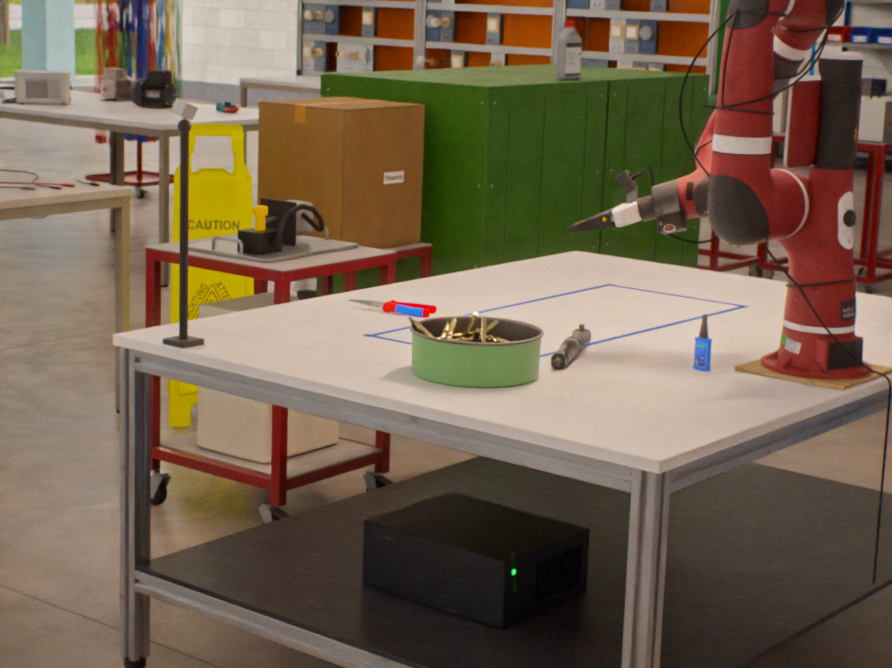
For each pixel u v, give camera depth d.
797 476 4.444
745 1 3.178
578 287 4.275
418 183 6.266
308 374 3.273
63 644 3.817
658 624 2.860
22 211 5.311
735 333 3.778
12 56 26.814
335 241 4.787
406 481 4.290
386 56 11.548
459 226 6.372
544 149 6.539
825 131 3.310
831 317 3.343
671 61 9.932
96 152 13.592
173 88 8.735
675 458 2.802
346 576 3.608
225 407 4.680
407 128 6.170
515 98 6.345
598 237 6.927
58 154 13.367
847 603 3.548
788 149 3.269
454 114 6.318
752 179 3.221
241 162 5.641
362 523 3.955
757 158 3.217
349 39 11.394
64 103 8.741
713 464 2.940
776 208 3.263
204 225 5.620
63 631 3.891
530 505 4.129
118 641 3.843
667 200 3.460
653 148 7.154
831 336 3.318
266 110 6.117
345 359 3.408
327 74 6.671
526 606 3.394
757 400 3.182
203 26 18.988
